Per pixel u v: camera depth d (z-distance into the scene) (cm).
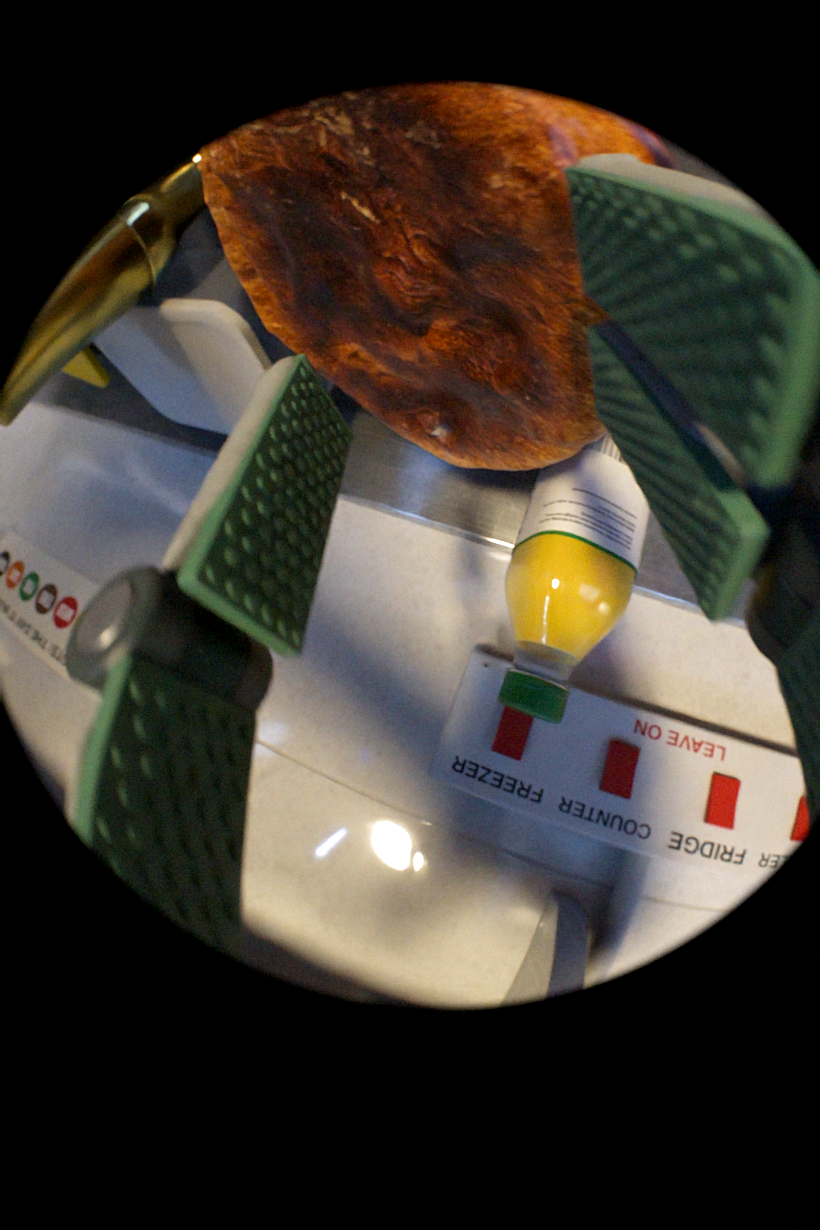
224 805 5.3
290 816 30.6
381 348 19.9
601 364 8.9
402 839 29.7
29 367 17.7
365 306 17.8
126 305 22.3
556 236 10.1
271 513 7.2
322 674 35.2
